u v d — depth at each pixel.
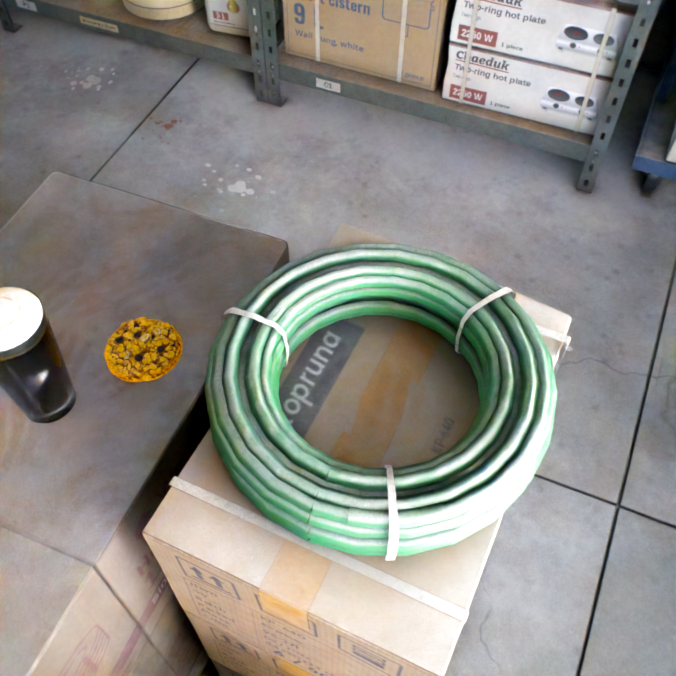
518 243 1.895
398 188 2.009
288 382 0.813
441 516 0.647
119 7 2.251
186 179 2.033
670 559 1.435
